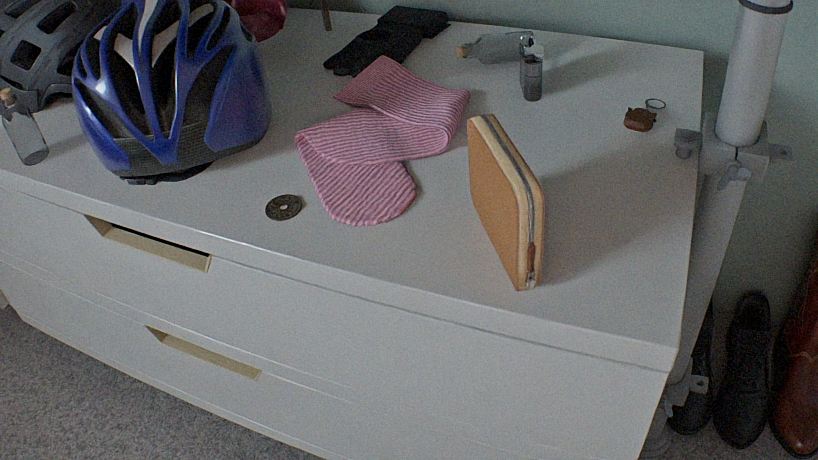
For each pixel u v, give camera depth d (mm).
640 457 932
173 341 830
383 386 654
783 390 944
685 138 622
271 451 996
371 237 583
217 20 651
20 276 938
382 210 604
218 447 1005
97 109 619
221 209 631
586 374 514
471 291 521
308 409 767
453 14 992
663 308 487
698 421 937
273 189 651
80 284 833
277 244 584
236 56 650
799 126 872
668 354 461
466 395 603
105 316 865
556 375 530
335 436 789
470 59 840
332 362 664
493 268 540
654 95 737
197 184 668
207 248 620
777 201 960
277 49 915
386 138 694
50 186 690
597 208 589
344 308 589
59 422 1044
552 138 684
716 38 849
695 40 864
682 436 952
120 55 615
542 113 724
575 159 651
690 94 733
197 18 657
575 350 498
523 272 503
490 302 510
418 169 659
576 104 734
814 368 924
